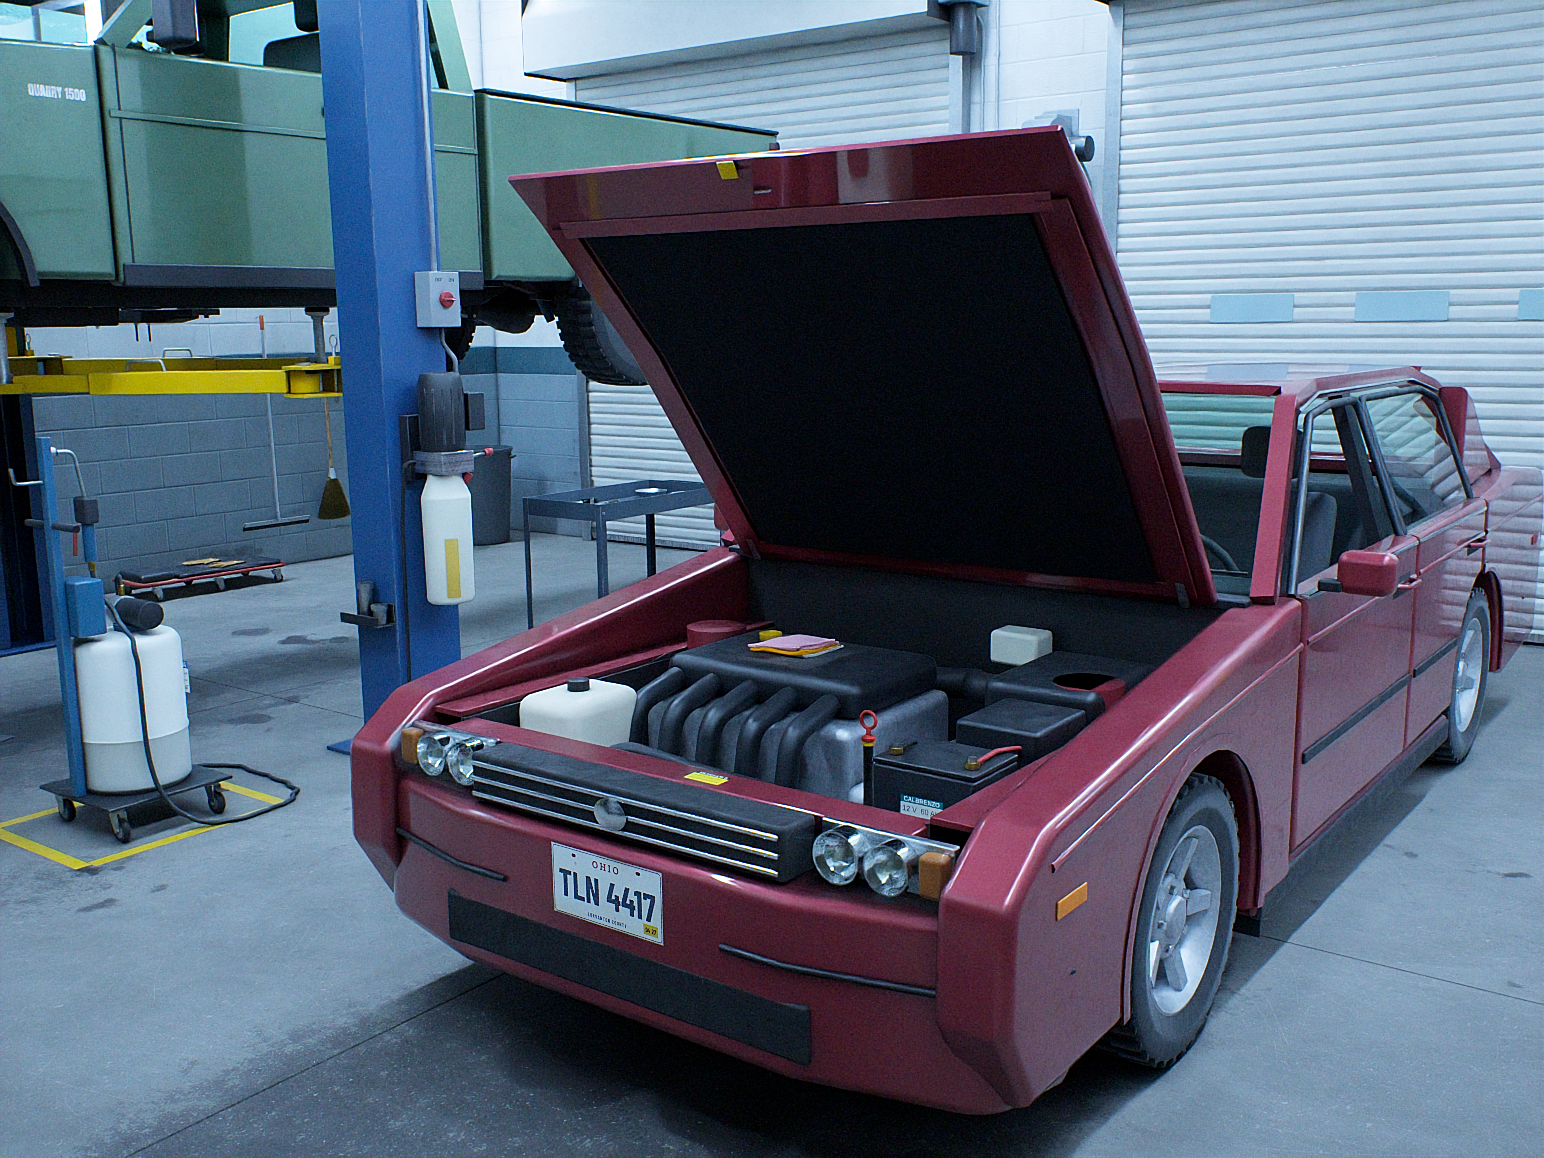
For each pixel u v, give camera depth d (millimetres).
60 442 8760
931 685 3750
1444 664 4899
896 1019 2671
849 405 3664
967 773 2913
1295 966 3765
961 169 2881
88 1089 3239
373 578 5578
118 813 4739
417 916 3489
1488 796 5047
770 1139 3006
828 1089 3196
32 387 5489
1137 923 3011
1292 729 3633
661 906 2913
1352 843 4620
